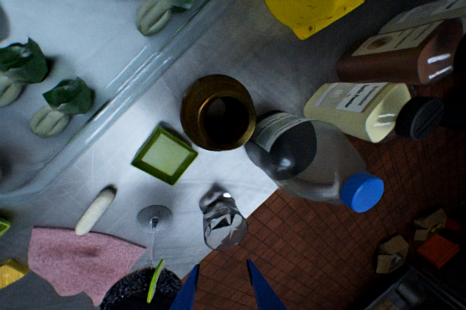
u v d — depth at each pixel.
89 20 0.240
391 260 2.766
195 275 0.198
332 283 2.805
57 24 0.232
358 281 3.103
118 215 0.354
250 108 0.241
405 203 2.602
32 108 0.255
